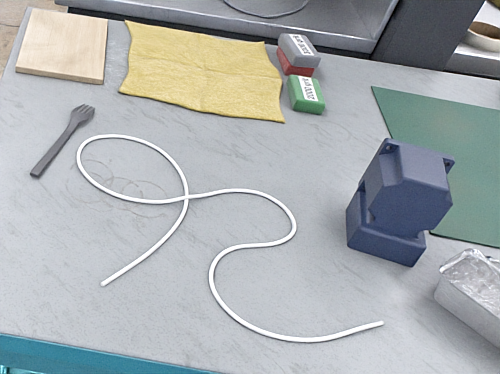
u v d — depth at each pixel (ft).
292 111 3.261
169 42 3.687
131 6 3.971
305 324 2.181
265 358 2.055
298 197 2.718
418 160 2.369
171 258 2.361
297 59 3.456
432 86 3.628
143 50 3.583
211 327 2.130
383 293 2.331
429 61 3.805
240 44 3.751
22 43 3.456
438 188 2.260
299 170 2.870
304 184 2.793
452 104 3.466
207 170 2.801
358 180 2.856
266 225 2.557
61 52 3.418
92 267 2.286
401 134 3.174
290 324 2.174
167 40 3.703
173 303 2.194
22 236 2.371
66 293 2.181
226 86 3.362
